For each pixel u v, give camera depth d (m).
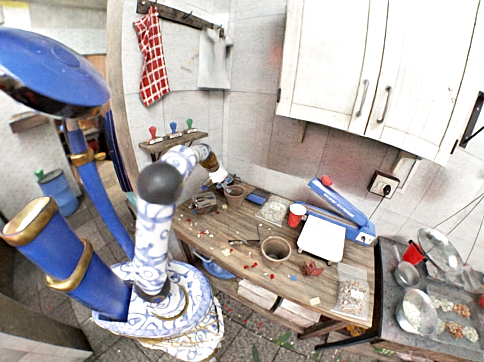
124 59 0.381
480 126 0.269
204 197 0.769
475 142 0.305
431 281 0.436
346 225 0.701
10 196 0.818
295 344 0.730
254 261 0.599
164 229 0.295
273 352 0.688
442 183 0.462
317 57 0.373
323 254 0.556
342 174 0.753
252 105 0.848
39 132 1.034
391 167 0.598
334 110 0.424
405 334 0.281
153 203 0.263
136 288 0.321
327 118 0.442
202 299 0.491
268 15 0.555
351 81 0.359
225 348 0.701
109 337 0.569
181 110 0.702
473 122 0.284
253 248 0.656
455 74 0.176
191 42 0.564
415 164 0.514
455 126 0.227
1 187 0.705
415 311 0.335
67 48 0.167
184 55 0.573
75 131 0.232
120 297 0.382
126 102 0.465
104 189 0.340
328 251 0.568
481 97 0.223
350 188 0.757
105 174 2.376
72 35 0.870
